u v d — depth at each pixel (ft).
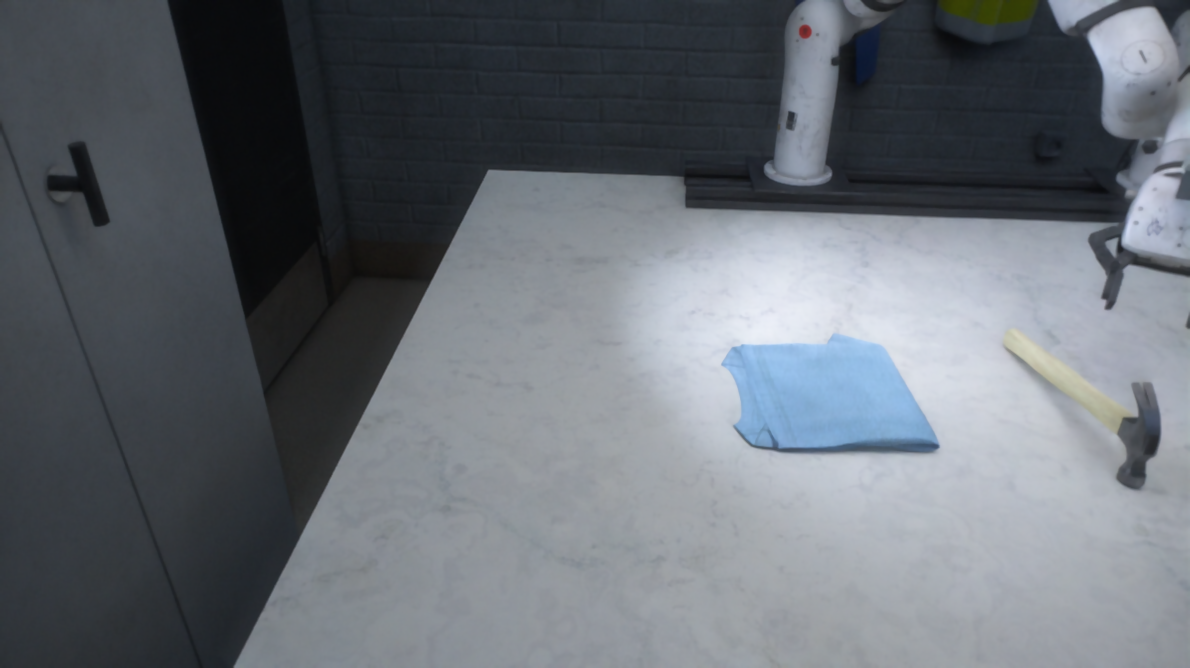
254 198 7.500
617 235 4.724
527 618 2.441
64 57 2.950
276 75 7.793
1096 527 2.786
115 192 3.263
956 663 2.325
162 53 3.517
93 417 3.205
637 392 3.419
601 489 2.918
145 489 3.561
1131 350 3.738
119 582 3.418
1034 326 3.910
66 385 3.049
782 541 2.715
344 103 8.929
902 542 2.717
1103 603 2.512
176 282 3.708
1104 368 3.611
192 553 3.957
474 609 2.466
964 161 8.688
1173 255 3.058
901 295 4.155
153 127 3.482
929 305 4.071
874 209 4.997
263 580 4.711
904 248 4.620
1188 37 4.536
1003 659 2.338
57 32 2.910
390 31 8.495
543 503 2.854
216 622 4.215
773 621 2.441
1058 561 2.654
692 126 8.739
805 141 4.904
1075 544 2.718
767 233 4.770
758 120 8.648
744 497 2.891
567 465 3.025
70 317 3.071
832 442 3.100
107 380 3.276
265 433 4.640
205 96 6.620
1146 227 3.110
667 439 3.160
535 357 3.635
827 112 4.845
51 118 2.904
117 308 3.313
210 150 6.734
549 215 4.955
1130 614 2.478
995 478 2.990
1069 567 2.633
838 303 4.078
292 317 8.401
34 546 2.932
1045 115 8.379
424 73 8.689
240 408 4.344
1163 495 2.924
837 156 8.774
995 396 3.423
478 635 2.388
